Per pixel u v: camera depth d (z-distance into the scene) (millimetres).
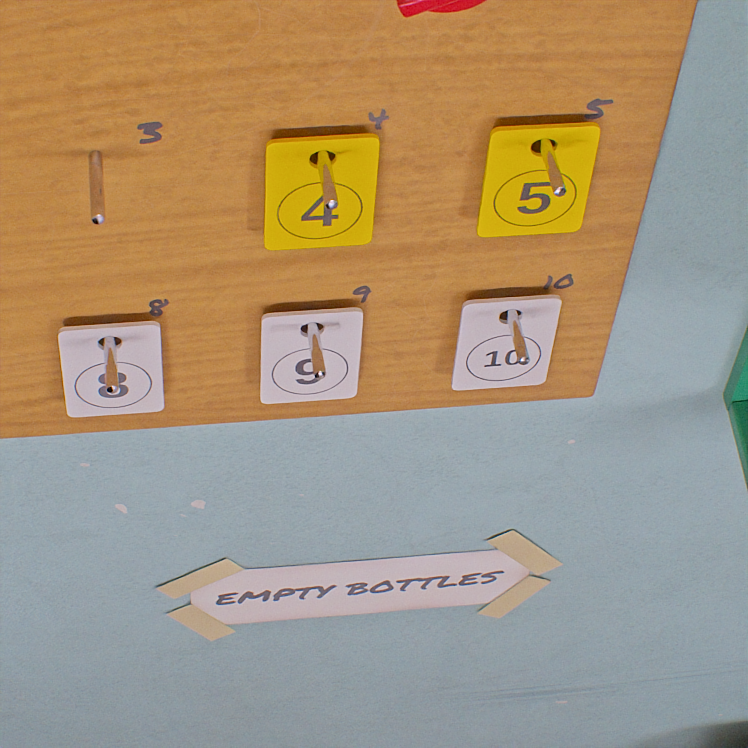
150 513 1126
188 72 807
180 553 1169
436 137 860
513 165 867
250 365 987
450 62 821
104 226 883
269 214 873
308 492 1128
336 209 876
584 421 1100
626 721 1461
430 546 1198
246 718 1374
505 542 1201
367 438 1087
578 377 1032
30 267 901
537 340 981
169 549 1163
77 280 913
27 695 1305
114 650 1264
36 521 1119
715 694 1441
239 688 1332
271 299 944
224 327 958
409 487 1136
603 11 806
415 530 1179
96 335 935
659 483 1168
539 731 1455
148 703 1335
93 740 1376
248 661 1299
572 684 1392
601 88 846
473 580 1239
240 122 837
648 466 1150
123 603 1212
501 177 872
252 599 1225
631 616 1313
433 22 800
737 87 880
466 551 1208
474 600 1262
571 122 862
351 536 1176
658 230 962
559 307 961
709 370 1072
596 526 1202
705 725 1489
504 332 972
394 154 867
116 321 943
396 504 1151
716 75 871
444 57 818
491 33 810
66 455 1066
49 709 1327
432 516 1167
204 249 906
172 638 1259
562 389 1040
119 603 1212
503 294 963
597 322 993
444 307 966
